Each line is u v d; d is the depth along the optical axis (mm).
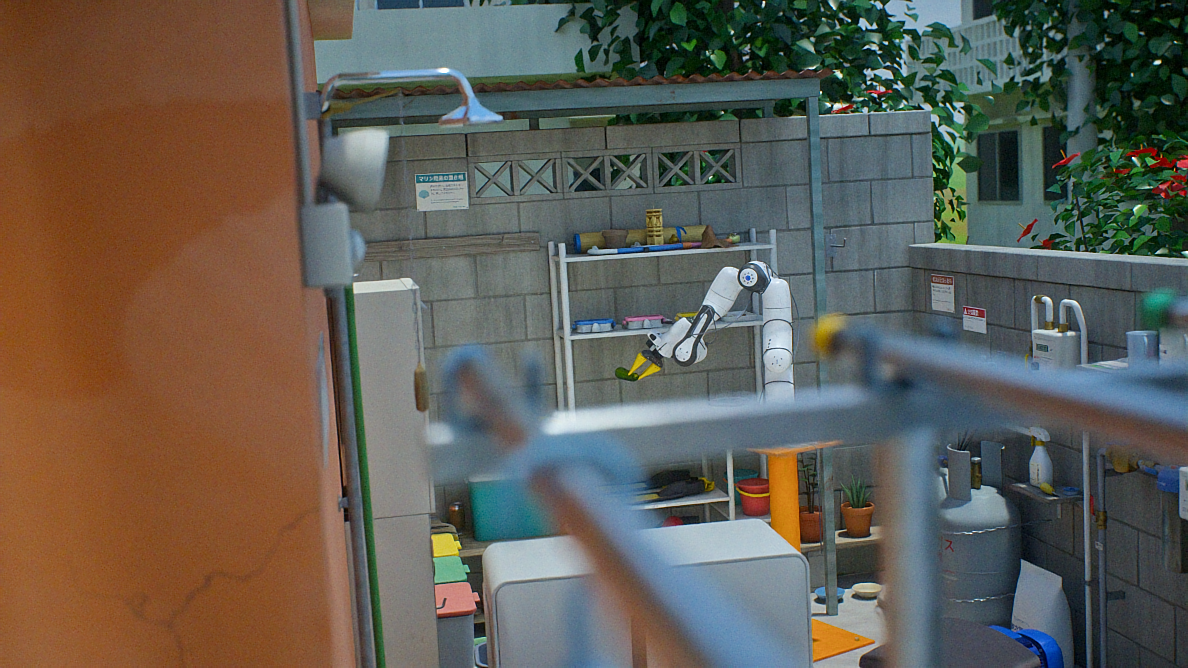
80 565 1626
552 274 5713
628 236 5705
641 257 5811
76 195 1583
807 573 3416
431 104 5055
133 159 1591
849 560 6135
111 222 1594
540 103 5133
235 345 1635
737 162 5853
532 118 5702
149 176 1597
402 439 3511
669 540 3592
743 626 300
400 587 3548
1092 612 4756
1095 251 5873
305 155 1670
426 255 5614
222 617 1665
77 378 1604
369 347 3471
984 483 5198
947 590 5083
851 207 5969
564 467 482
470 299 5689
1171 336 3945
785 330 5094
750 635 292
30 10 1554
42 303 1588
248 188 1620
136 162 1592
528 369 751
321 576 1683
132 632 1646
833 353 885
